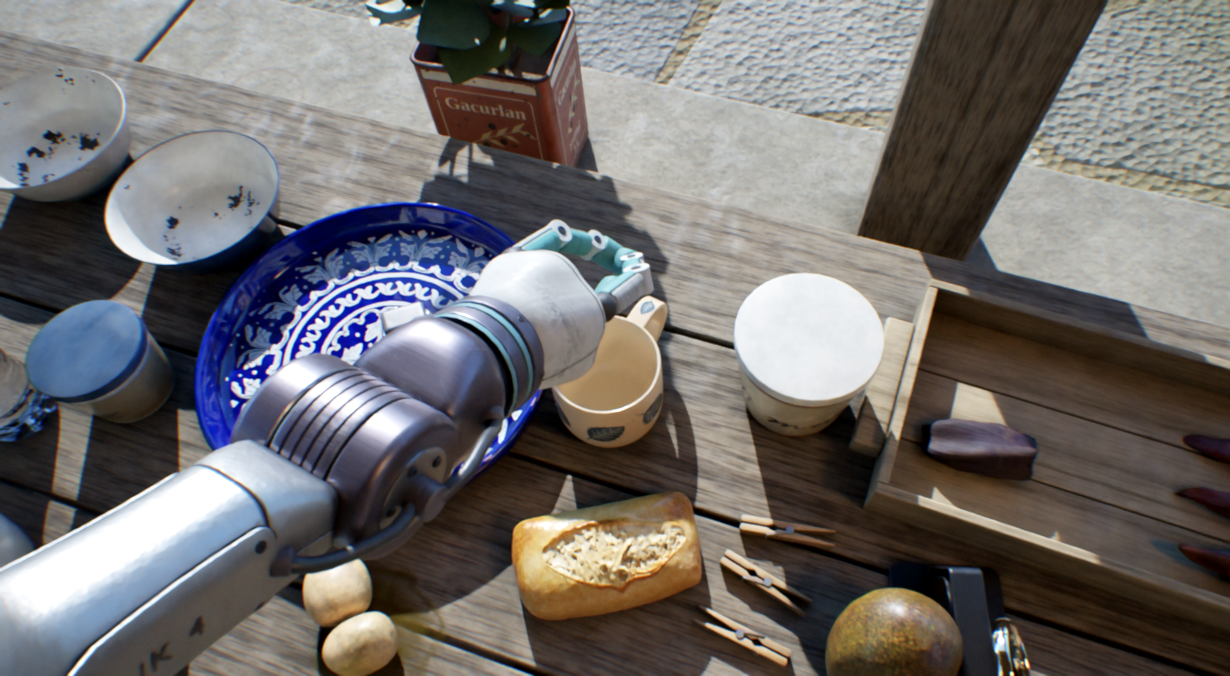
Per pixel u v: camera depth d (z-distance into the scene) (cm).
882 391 66.8
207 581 25.0
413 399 32.7
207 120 88.2
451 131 95.3
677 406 70.5
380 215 77.7
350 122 87.3
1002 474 64.1
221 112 88.7
